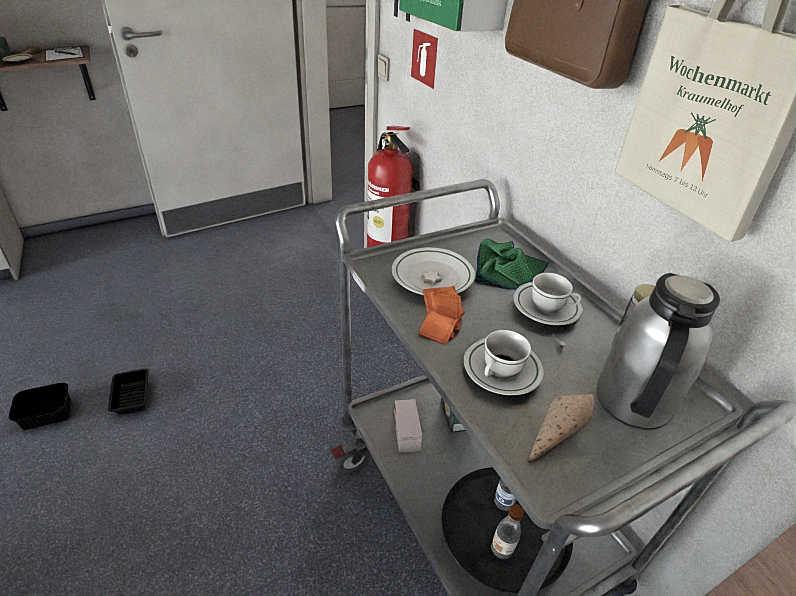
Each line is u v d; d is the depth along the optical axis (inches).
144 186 113.79
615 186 41.91
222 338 86.13
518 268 46.35
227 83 98.36
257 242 110.06
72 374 78.04
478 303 43.37
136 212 115.82
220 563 57.04
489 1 46.63
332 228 116.06
